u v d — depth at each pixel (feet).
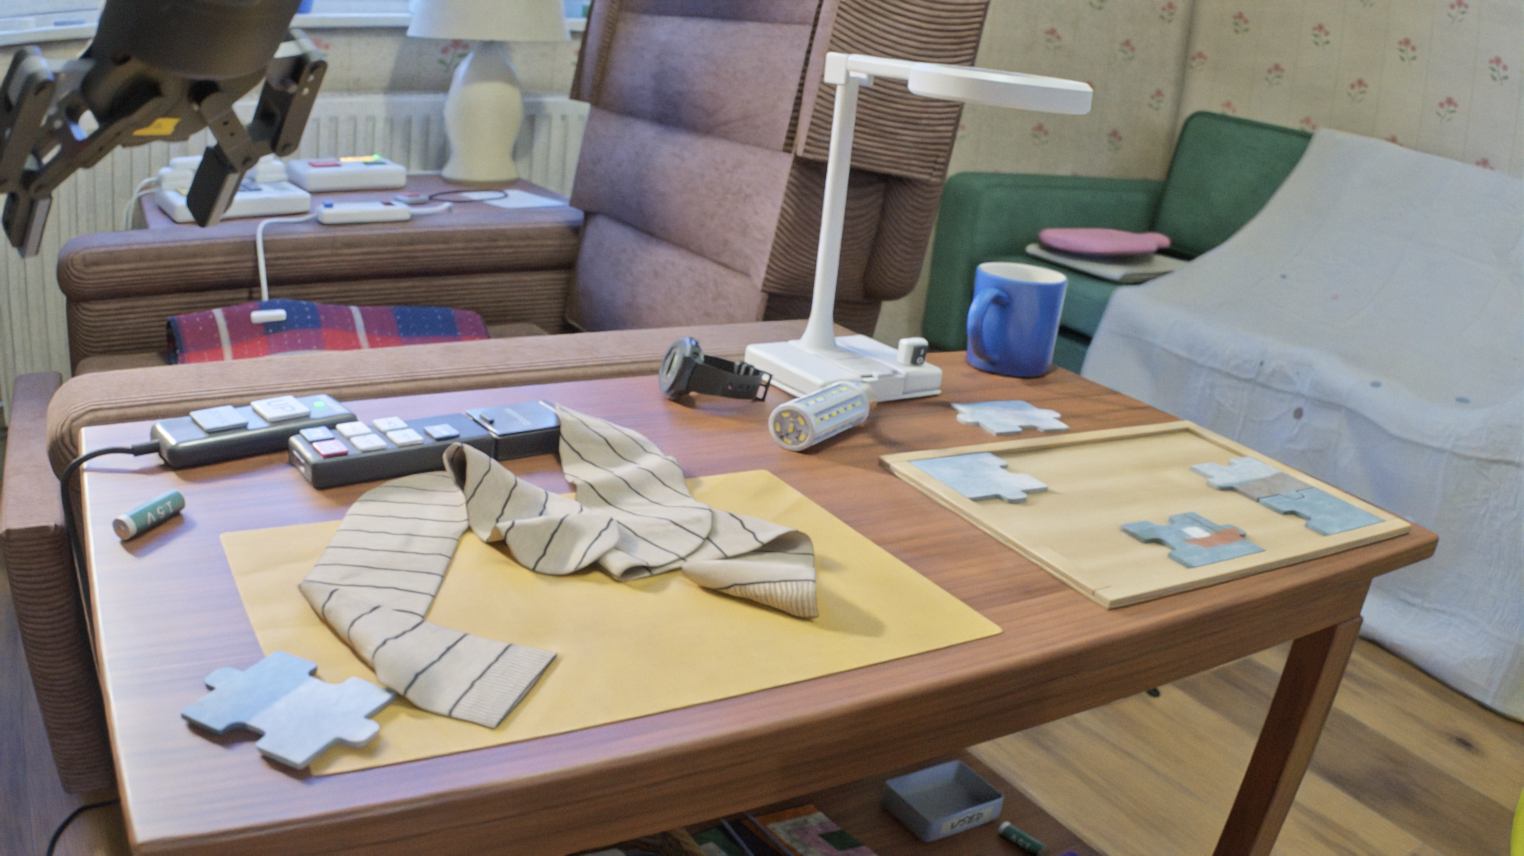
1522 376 6.076
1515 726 5.338
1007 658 1.964
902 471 2.684
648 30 4.904
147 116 1.358
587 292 5.260
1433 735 5.272
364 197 5.999
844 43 3.669
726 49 4.316
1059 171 10.014
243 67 1.333
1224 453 3.029
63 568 3.231
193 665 1.699
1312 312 7.361
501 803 1.537
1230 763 5.035
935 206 4.175
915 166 3.916
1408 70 8.322
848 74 3.060
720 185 4.317
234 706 1.586
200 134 6.281
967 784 3.852
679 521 2.295
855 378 3.128
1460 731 5.304
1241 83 9.788
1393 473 5.964
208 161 1.625
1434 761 5.047
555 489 2.477
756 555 2.241
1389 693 5.667
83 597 2.923
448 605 1.967
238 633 1.805
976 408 3.193
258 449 2.487
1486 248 6.874
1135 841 4.480
